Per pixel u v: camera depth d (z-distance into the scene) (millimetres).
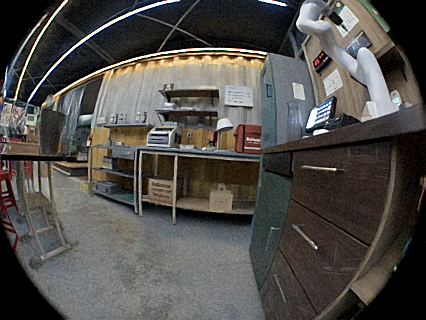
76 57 1515
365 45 193
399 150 63
